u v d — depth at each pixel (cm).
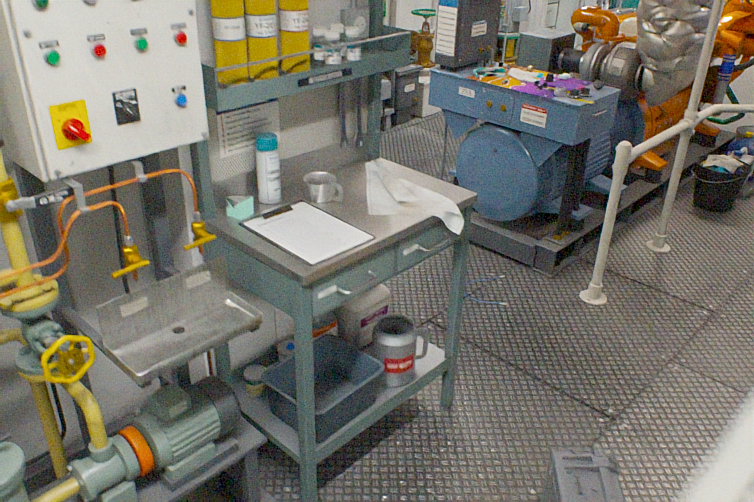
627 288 322.1
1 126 135.9
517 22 594.6
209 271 157.8
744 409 249.3
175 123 143.7
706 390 258.2
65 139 127.5
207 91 163.3
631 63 350.4
